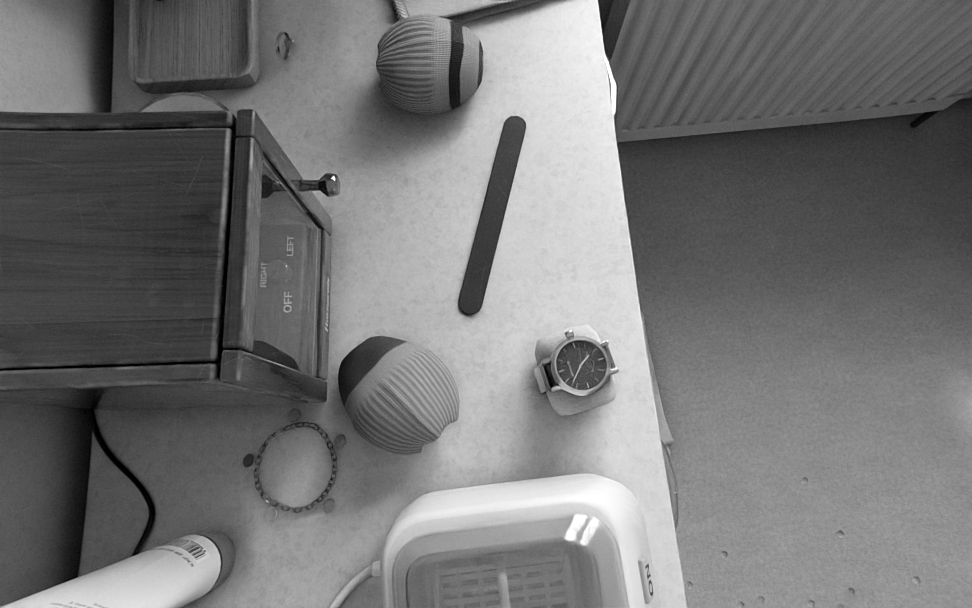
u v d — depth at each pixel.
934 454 1.253
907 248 1.352
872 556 1.210
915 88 1.191
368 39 0.519
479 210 0.482
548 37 0.517
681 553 1.214
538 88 0.506
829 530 1.221
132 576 0.330
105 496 0.436
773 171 1.399
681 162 1.407
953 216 1.368
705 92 1.121
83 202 0.310
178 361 0.292
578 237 0.476
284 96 0.507
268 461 0.440
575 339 0.398
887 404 1.276
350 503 0.432
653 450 0.438
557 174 0.488
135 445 0.444
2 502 0.392
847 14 0.951
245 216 0.307
